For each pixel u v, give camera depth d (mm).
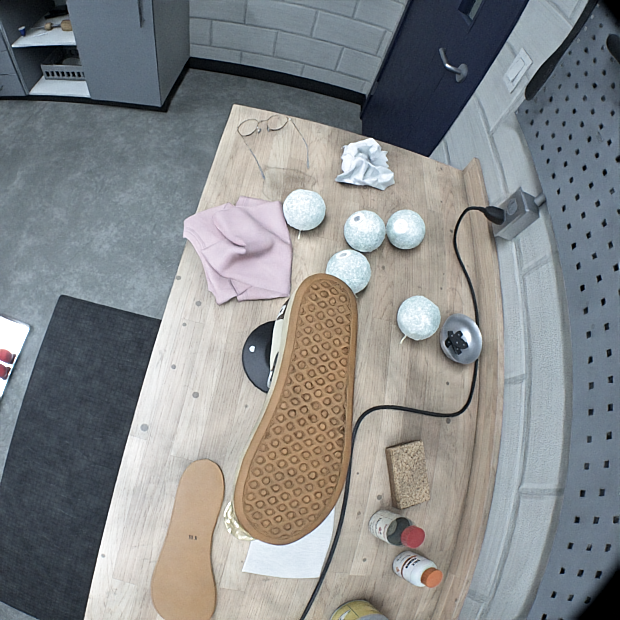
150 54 1563
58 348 1474
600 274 337
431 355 615
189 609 436
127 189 1793
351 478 532
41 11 1668
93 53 1590
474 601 369
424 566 404
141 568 465
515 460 449
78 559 1154
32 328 1504
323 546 488
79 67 1852
